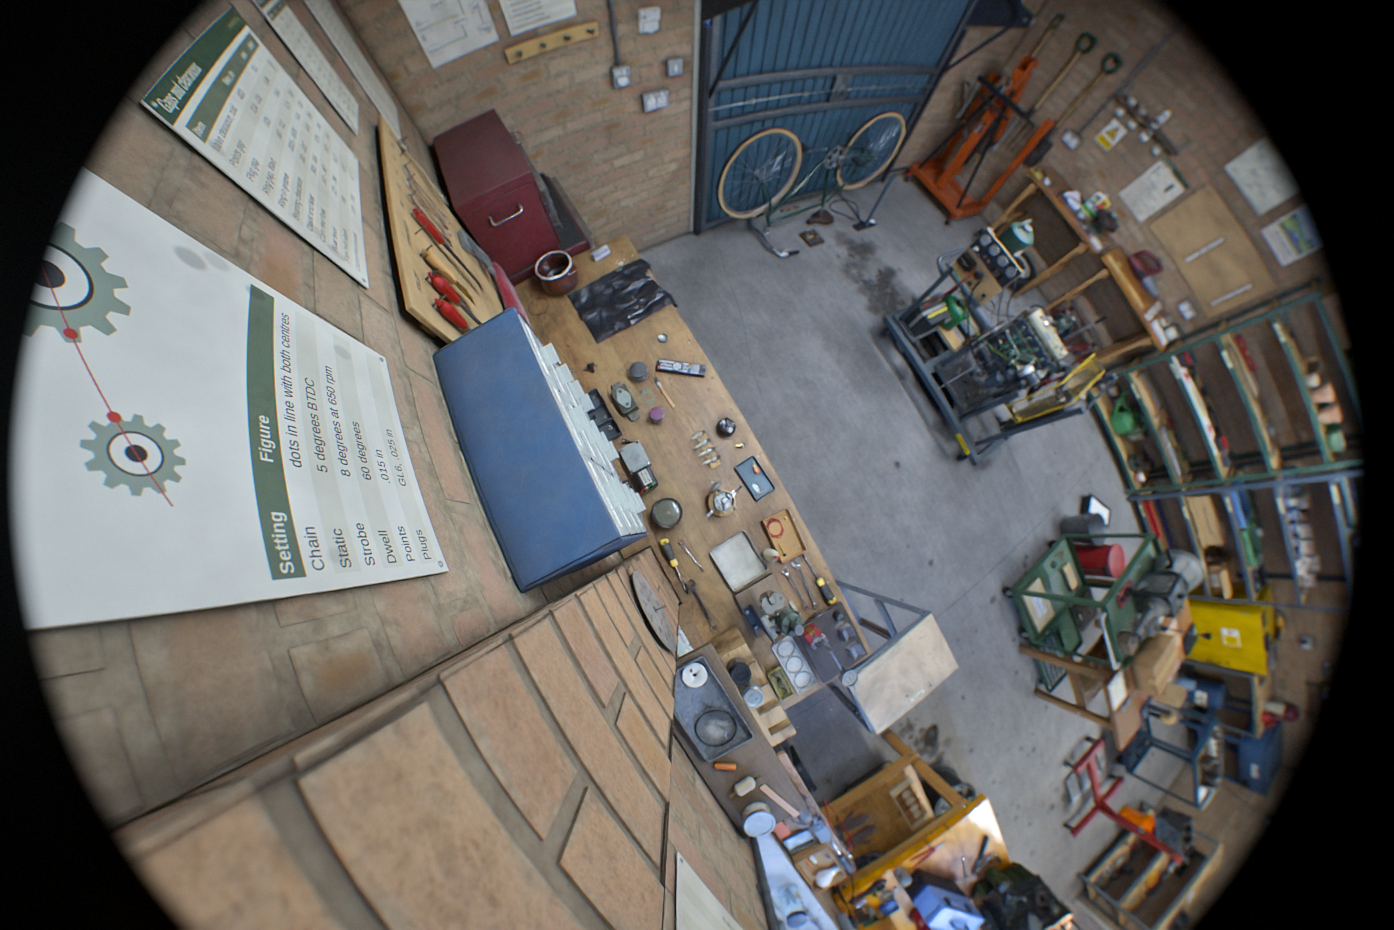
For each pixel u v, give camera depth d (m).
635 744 0.271
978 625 1.962
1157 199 1.167
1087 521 1.827
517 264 1.248
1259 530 1.124
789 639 1.115
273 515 0.151
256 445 0.152
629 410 1.205
